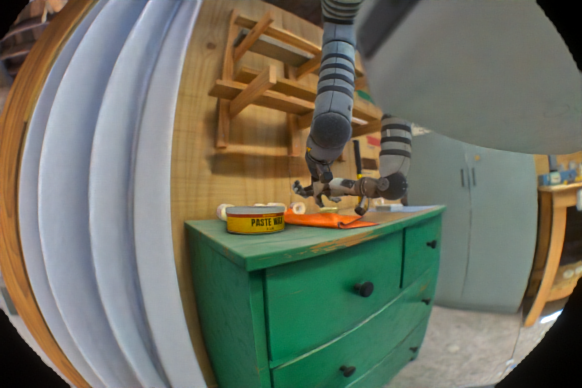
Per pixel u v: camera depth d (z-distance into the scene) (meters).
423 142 1.255
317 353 0.270
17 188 0.298
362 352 0.340
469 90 0.065
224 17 0.765
